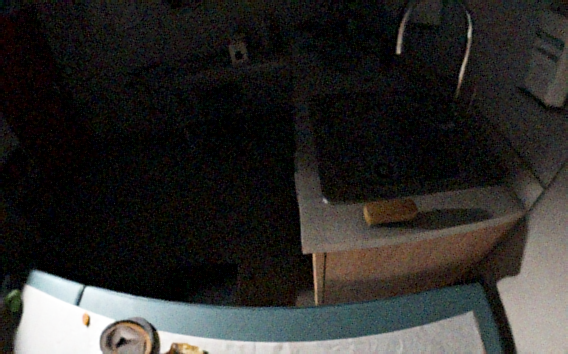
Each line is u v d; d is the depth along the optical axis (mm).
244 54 1504
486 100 453
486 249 462
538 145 305
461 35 488
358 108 740
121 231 1541
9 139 1157
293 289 1164
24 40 1156
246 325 459
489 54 402
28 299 458
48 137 1697
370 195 429
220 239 1434
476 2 383
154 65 1781
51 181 1362
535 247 316
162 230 1522
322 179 473
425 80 738
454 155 480
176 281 1011
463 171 442
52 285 517
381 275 504
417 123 643
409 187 432
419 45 737
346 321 444
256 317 471
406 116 710
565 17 134
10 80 1103
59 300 479
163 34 1679
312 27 1671
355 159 730
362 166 704
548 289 258
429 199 407
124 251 1409
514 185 380
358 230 384
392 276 516
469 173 435
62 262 1334
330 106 735
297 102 731
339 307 470
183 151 2188
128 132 2392
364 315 447
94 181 2049
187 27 1663
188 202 1692
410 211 357
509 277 388
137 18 1535
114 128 2336
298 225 1452
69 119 1999
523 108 333
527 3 233
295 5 1588
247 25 1695
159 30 1648
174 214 1620
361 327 429
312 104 703
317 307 479
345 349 401
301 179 485
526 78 258
